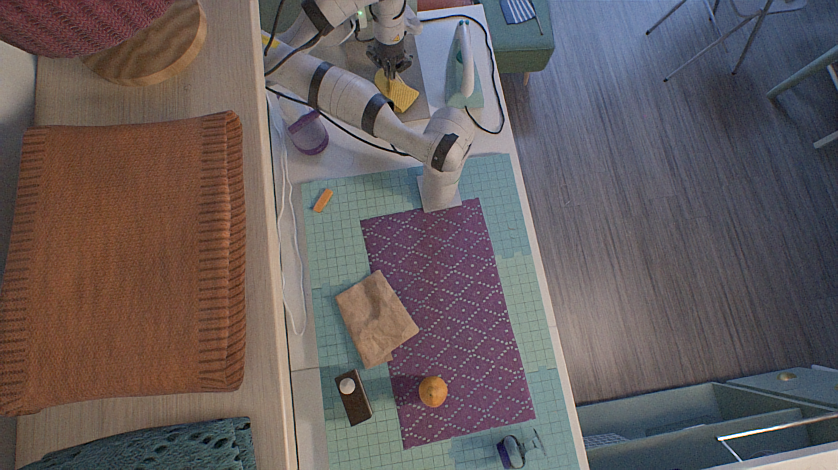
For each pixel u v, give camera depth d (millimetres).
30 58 368
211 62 376
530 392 866
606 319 1814
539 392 867
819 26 2201
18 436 301
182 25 366
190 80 371
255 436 304
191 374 283
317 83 631
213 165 318
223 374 284
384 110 632
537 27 1732
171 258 303
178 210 309
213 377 284
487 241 936
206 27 383
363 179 967
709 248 1900
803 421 971
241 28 385
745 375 1773
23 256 296
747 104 2079
